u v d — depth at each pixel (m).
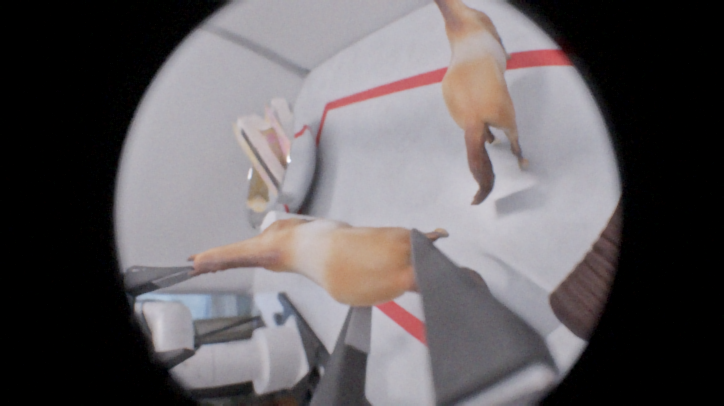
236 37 0.609
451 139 0.302
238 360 0.381
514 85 0.245
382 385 0.318
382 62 0.450
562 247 0.191
